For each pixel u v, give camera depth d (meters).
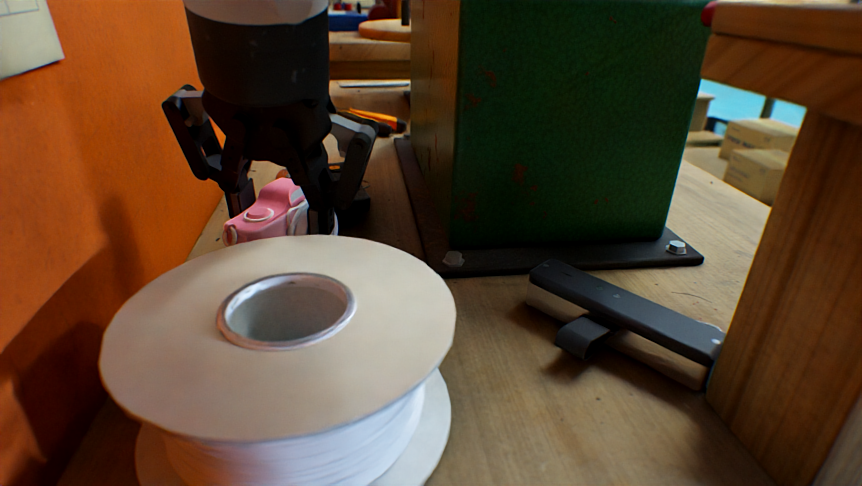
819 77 0.161
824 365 0.212
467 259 0.415
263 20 0.250
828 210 0.207
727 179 2.335
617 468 0.248
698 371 0.285
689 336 0.294
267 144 0.326
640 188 0.423
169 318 0.237
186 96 0.324
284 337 0.286
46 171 0.260
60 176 0.272
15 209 0.235
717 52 0.206
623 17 0.359
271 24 0.252
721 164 2.657
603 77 0.376
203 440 0.176
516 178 0.405
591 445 0.260
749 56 0.189
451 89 0.386
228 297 0.251
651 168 0.416
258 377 0.203
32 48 0.250
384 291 0.261
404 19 0.879
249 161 0.363
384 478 0.235
